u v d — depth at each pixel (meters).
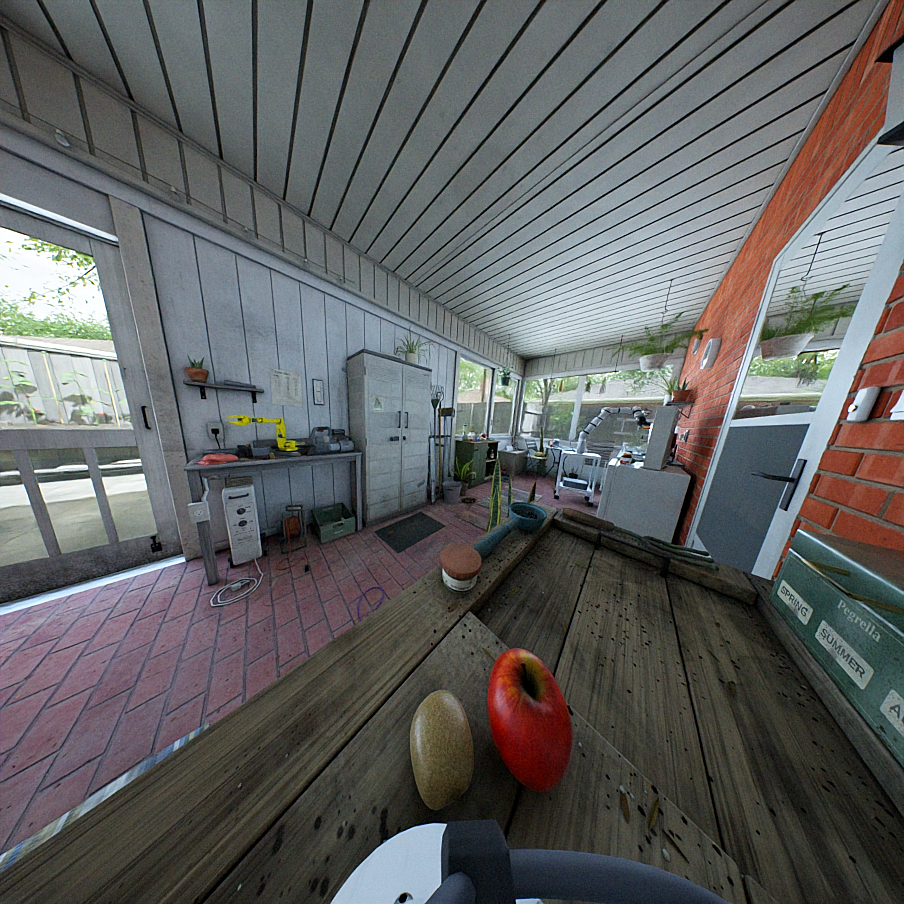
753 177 1.131
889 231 0.496
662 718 0.199
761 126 0.949
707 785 0.162
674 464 1.747
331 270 1.682
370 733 0.161
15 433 0.992
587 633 0.277
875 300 0.491
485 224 1.488
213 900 0.104
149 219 1.104
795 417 0.655
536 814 0.132
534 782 0.126
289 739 0.156
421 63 0.828
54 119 0.875
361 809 0.130
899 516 0.361
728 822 0.147
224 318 1.353
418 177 1.229
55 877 0.107
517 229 1.512
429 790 0.123
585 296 2.240
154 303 1.145
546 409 6.472
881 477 0.398
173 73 0.888
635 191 1.229
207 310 1.297
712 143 1.008
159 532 1.360
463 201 1.349
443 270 1.971
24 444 1.011
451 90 0.891
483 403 3.890
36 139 0.871
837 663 0.213
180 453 1.300
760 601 0.326
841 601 0.222
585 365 3.786
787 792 0.161
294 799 0.133
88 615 1.014
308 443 1.694
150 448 1.279
